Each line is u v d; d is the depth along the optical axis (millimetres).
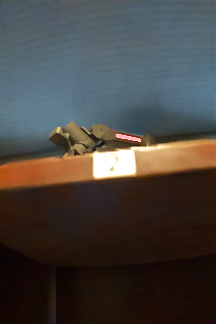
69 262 669
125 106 3297
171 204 318
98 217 349
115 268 711
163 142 3822
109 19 2191
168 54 2571
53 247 506
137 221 370
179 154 256
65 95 3085
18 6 1956
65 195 283
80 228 391
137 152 265
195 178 259
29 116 3377
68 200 296
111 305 653
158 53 2564
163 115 3460
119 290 674
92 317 640
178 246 544
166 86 2994
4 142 3853
